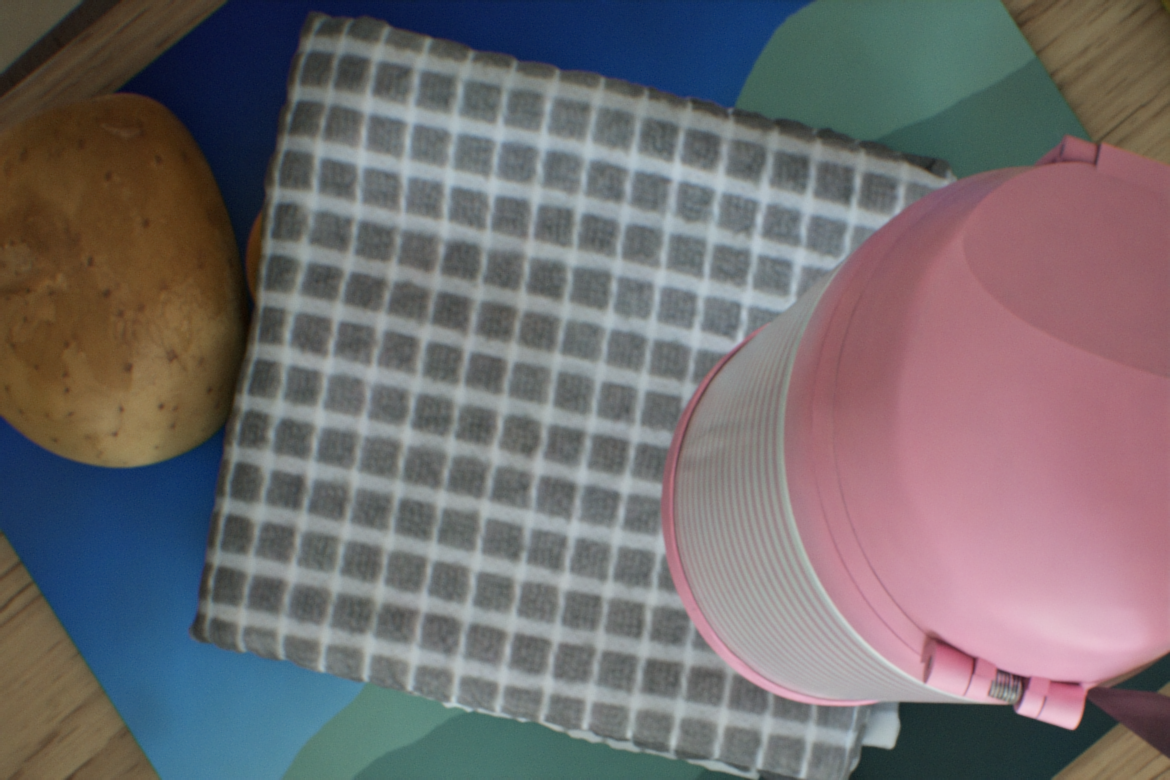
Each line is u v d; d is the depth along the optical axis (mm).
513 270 579
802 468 340
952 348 304
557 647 578
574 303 578
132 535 643
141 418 599
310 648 573
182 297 594
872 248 337
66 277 586
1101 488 304
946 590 313
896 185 569
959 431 303
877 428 312
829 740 584
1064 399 303
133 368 592
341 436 576
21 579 647
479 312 579
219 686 642
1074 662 316
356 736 642
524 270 579
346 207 580
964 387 303
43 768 645
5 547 647
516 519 576
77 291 586
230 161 647
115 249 586
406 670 574
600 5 649
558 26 648
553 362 577
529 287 579
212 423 614
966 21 649
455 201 579
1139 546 305
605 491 578
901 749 643
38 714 646
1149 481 305
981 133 648
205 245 600
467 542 574
